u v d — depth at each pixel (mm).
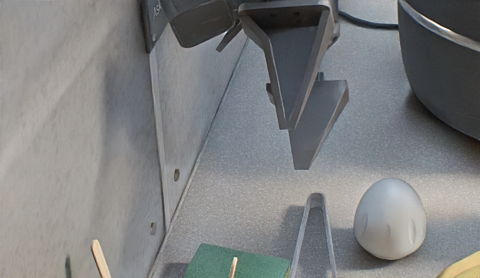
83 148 604
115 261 689
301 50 608
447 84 875
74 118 584
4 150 486
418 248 785
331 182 879
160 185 800
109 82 646
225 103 1022
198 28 693
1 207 487
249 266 748
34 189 529
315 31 609
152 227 778
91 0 599
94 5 605
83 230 615
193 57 885
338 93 676
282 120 594
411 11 886
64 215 579
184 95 861
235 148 943
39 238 541
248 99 1026
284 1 596
